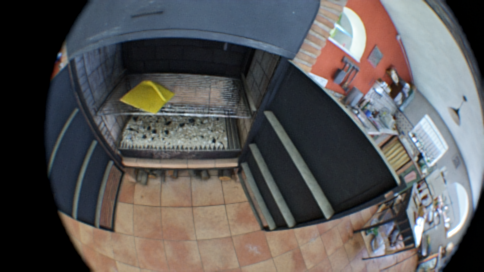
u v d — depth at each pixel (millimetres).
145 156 716
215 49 782
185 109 985
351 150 310
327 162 381
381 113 2624
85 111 227
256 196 778
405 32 723
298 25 352
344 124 322
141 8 142
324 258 997
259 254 916
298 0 276
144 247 529
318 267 907
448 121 1023
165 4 177
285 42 398
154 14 184
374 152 253
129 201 718
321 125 388
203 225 941
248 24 320
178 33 269
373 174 257
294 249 1029
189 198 1053
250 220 1133
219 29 308
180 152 805
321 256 1013
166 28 239
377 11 698
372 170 259
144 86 572
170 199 961
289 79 476
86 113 237
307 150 447
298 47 425
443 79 566
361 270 864
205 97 1073
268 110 615
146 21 186
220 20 286
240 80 982
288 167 544
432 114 1692
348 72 1393
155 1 152
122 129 669
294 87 462
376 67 1395
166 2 174
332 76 1398
